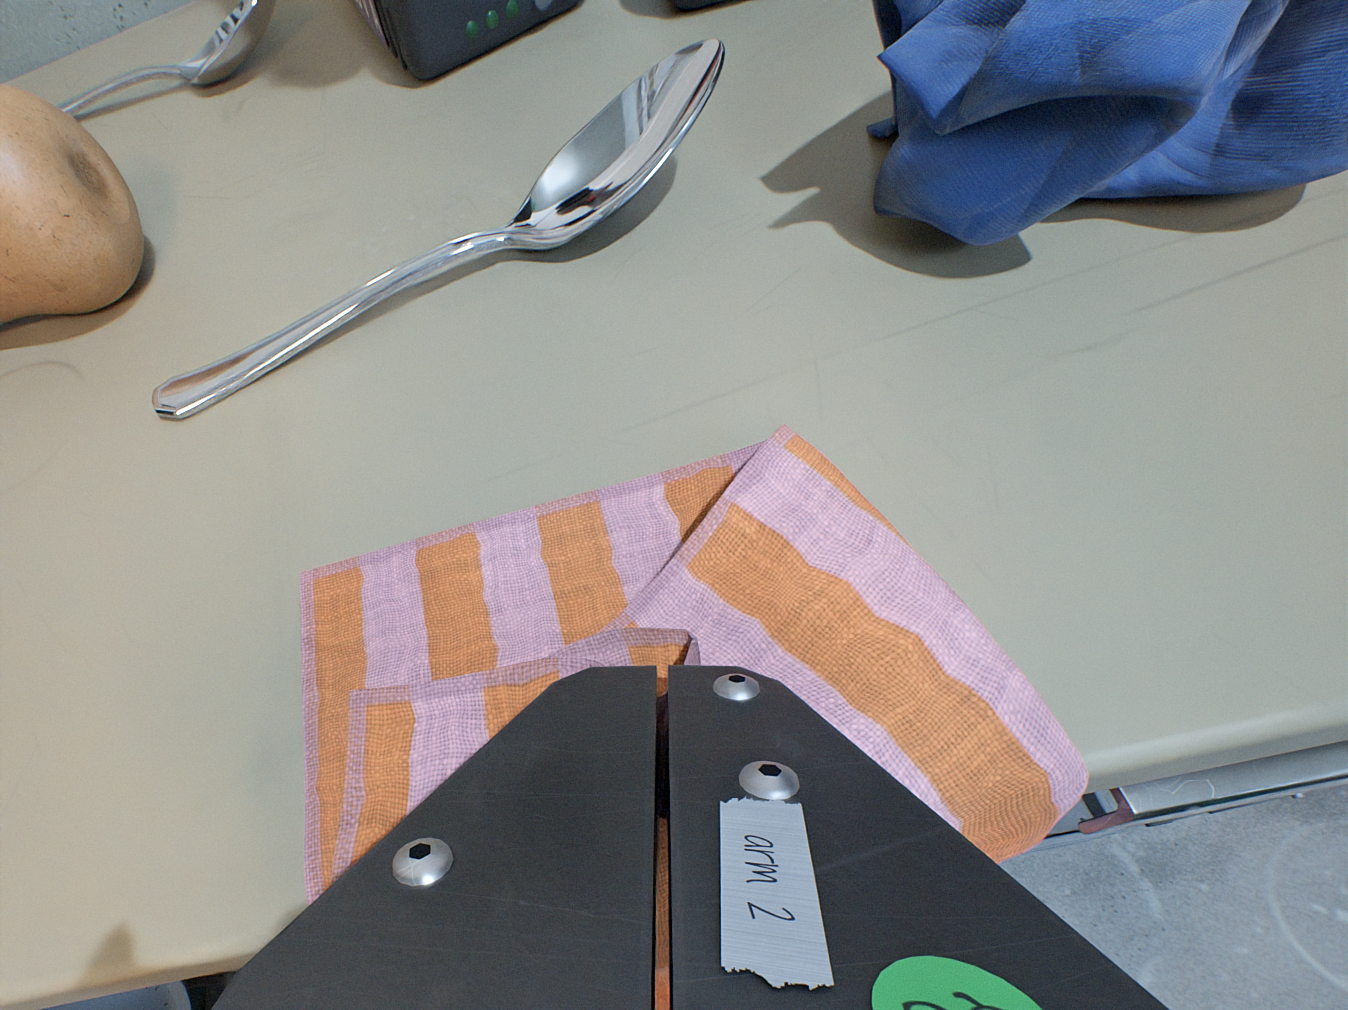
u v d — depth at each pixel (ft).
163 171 0.848
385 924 0.180
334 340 0.623
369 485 0.534
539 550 0.460
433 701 0.379
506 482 0.502
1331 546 0.352
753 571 0.379
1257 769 0.520
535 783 0.231
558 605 0.437
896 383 0.457
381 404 0.571
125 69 1.020
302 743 0.449
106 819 0.461
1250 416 0.390
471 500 0.503
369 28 0.880
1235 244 0.440
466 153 0.702
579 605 0.432
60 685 0.523
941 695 0.332
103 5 1.070
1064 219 0.482
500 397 0.541
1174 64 0.341
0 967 0.433
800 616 0.363
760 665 0.367
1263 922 2.561
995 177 0.428
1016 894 0.166
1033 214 0.433
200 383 0.623
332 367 0.607
